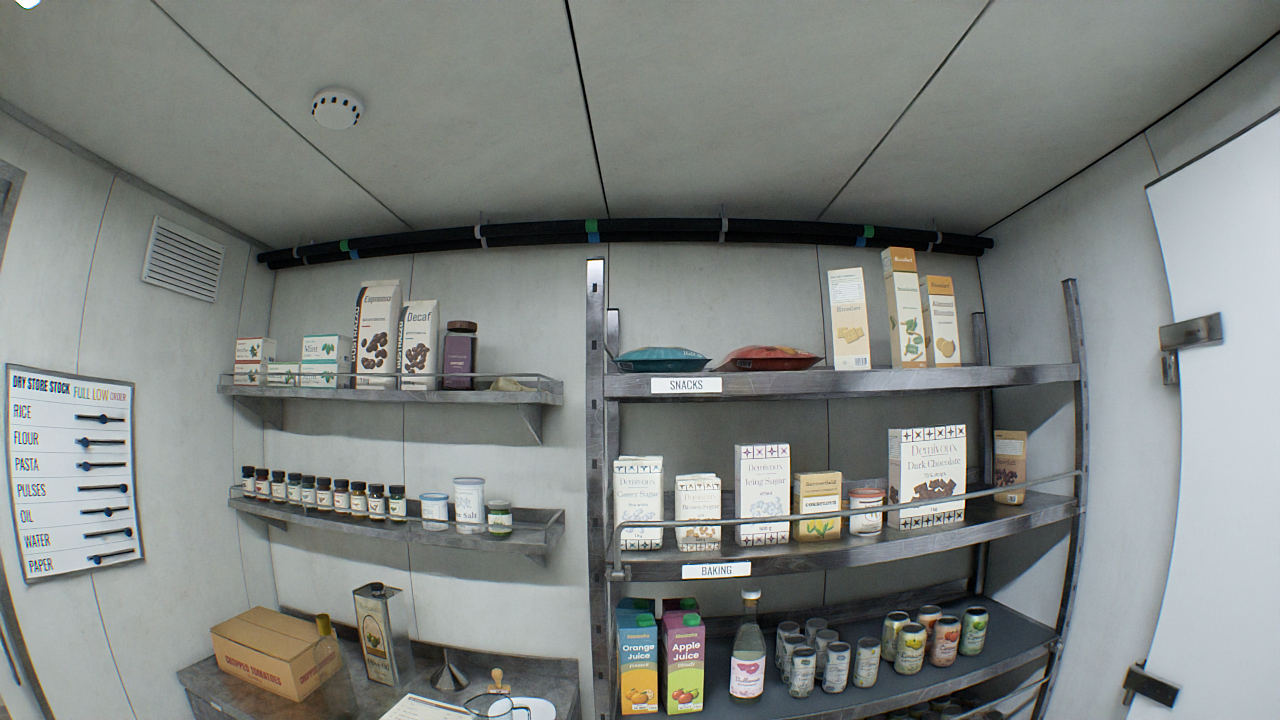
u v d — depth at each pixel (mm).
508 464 1211
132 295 676
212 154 675
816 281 1270
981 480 1164
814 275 1272
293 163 806
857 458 1205
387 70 598
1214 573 301
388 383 1054
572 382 1238
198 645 727
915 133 784
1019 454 835
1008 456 871
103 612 432
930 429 824
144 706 430
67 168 389
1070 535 758
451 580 1167
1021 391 1075
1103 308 749
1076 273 836
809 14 523
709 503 806
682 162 976
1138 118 500
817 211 1207
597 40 597
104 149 474
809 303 1262
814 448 1211
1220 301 361
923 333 845
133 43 294
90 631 365
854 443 1211
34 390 349
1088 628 657
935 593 1131
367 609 958
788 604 1154
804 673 766
